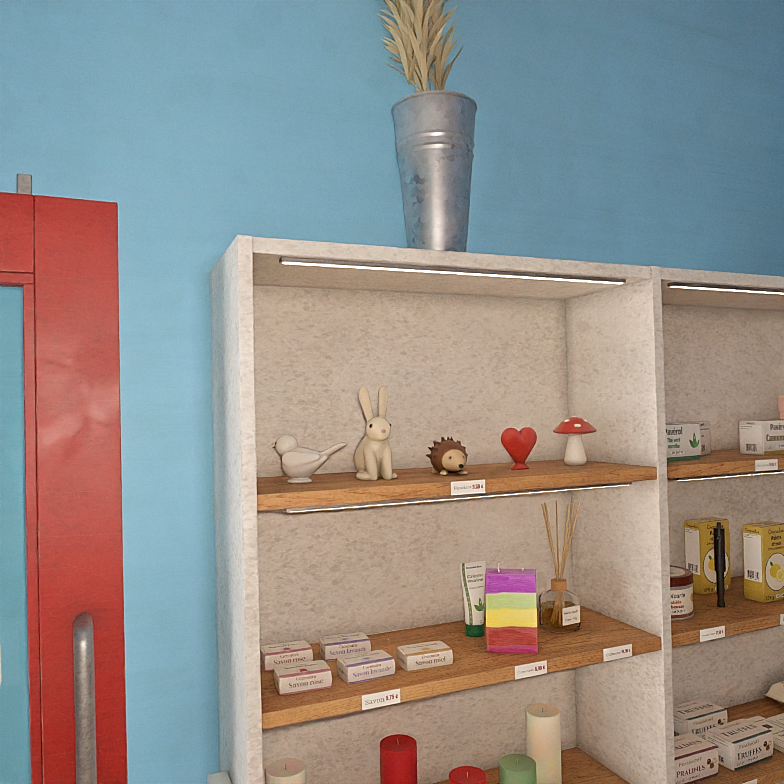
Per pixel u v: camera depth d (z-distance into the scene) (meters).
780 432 1.547
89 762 0.915
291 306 1.325
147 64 1.245
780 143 1.866
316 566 1.330
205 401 1.269
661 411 1.317
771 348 1.817
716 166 1.773
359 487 1.086
